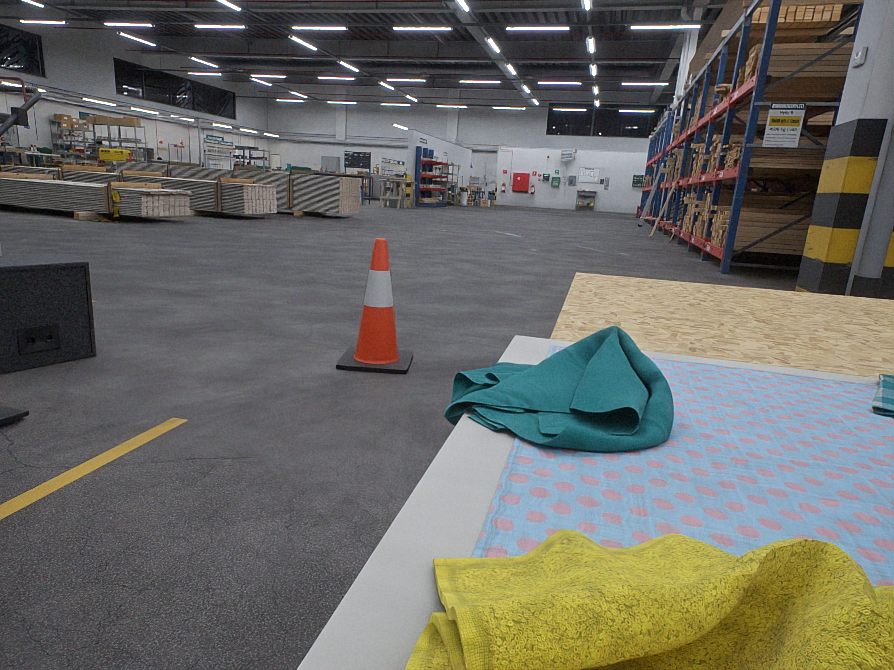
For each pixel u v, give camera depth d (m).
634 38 19.913
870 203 3.549
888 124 3.448
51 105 21.251
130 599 1.041
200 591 1.068
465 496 0.377
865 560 0.336
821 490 0.415
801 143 6.316
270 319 3.093
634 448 0.453
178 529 1.246
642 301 1.822
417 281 4.612
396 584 0.291
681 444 0.476
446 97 31.337
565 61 20.827
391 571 0.300
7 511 1.279
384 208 17.281
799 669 0.197
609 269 6.128
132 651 0.932
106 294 3.436
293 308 3.386
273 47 23.428
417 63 26.414
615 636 0.209
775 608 0.232
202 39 24.091
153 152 25.396
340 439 1.716
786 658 0.207
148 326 2.807
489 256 6.646
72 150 20.392
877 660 0.182
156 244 5.795
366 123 32.701
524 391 0.526
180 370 2.223
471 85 27.750
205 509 1.323
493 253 6.984
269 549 1.196
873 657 0.183
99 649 0.934
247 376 2.201
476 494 0.380
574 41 20.599
